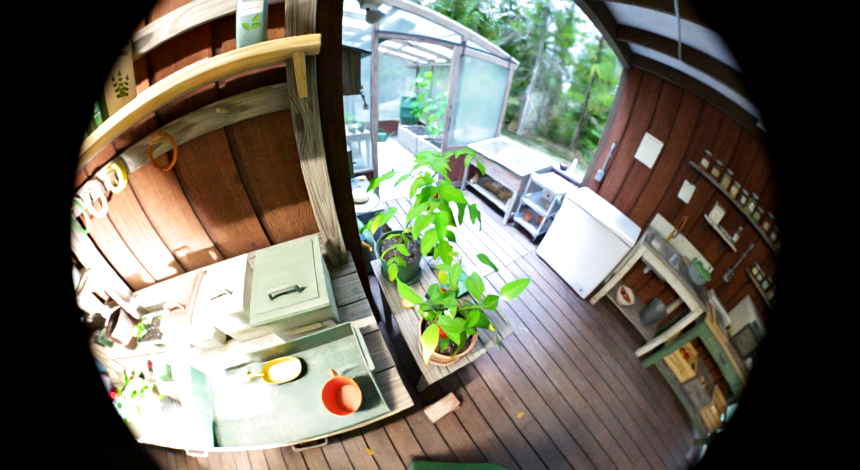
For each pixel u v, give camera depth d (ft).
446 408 3.034
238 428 0.811
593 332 4.588
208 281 1.282
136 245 0.841
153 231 0.993
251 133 1.301
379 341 1.818
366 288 3.498
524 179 6.760
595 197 5.254
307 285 1.480
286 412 1.113
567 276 5.828
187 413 0.630
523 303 5.431
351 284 2.284
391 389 1.480
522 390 3.548
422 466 1.857
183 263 1.451
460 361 2.061
